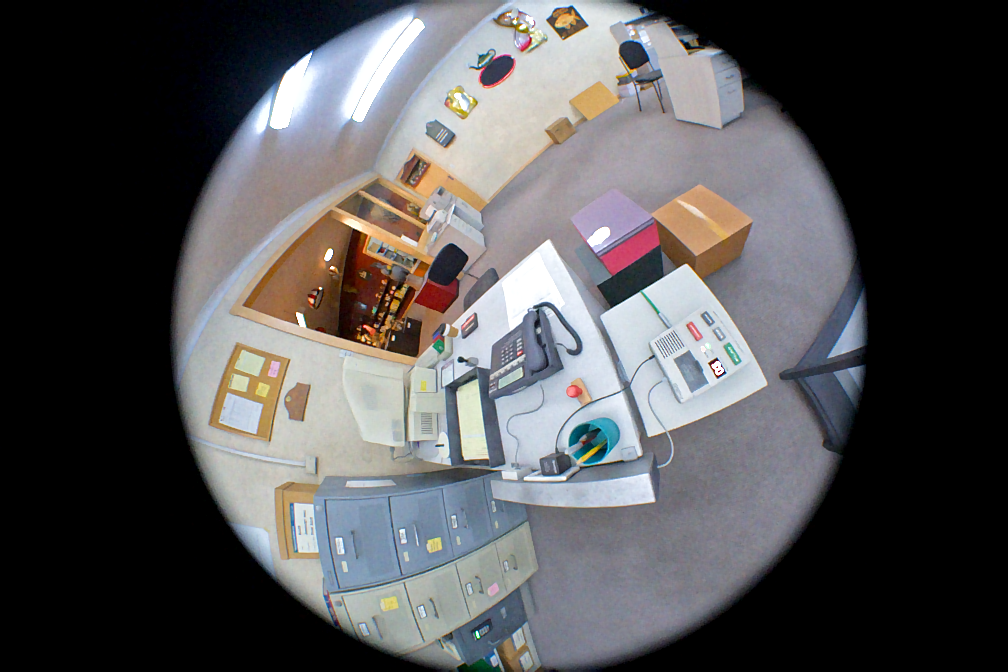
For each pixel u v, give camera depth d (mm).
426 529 568
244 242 456
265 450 398
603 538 638
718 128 555
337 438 834
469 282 2745
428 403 725
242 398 384
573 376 439
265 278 713
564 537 774
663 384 360
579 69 1269
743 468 357
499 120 2100
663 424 329
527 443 464
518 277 708
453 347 923
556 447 376
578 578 564
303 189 894
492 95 1676
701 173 746
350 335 6187
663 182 983
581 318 471
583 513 786
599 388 384
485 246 2786
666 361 337
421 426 765
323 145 750
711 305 287
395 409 754
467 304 1475
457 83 1381
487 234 2915
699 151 739
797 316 315
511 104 1860
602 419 324
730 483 372
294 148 459
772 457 271
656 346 363
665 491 570
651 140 1099
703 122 638
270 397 558
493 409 573
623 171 1292
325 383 936
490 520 823
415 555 442
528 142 2538
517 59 1136
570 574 607
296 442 594
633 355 435
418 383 865
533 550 830
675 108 755
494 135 2339
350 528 348
